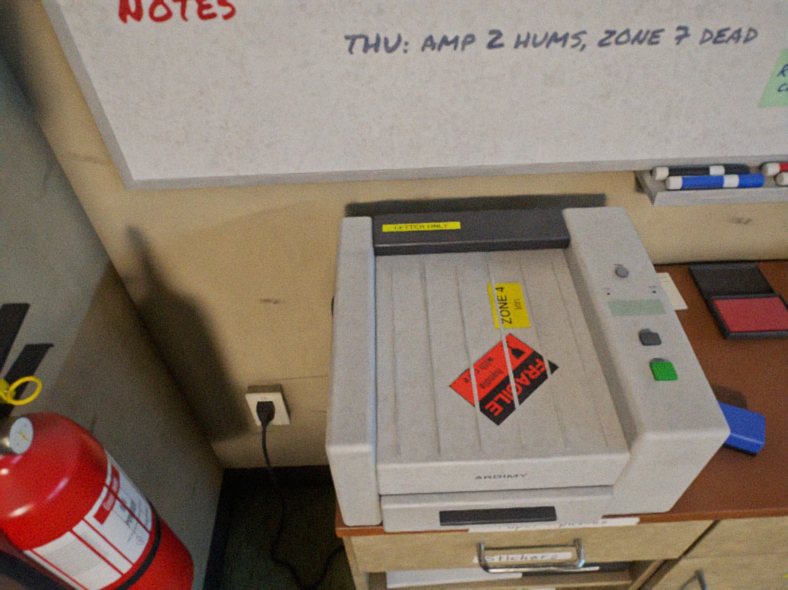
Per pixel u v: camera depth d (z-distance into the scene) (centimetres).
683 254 91.6
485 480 56.4
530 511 58.4
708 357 79.2
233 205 81.8
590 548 72.4
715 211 85.2
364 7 61.3
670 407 53.0
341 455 51.7
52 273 73.2
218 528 133.5
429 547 70.2
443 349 62.8
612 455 53.8
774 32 64.4
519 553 72.8
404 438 55.6
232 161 75.0
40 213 71.1
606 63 66.7
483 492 58.5
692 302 86.2
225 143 73.0
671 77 68.1
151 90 67.4
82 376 79.2
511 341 63.1
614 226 70.5
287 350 106.8
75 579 59.2
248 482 146.1
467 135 73.2
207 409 120.9
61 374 74.2
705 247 90.6
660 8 62.2
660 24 63.5
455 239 69.7
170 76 66.2
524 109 70.7
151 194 79.9
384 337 64.1
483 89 68.6
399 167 76.5
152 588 69.4
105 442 84.6
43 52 64.9
